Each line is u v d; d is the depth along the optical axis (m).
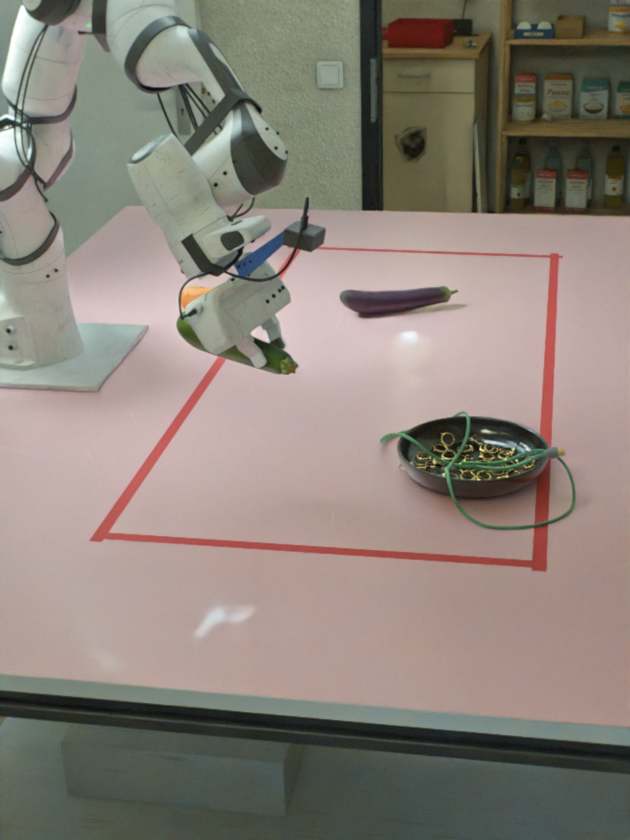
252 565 1.659
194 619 1.550
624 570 1.624
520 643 1.487
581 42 5.524
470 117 5.540
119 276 2.736
